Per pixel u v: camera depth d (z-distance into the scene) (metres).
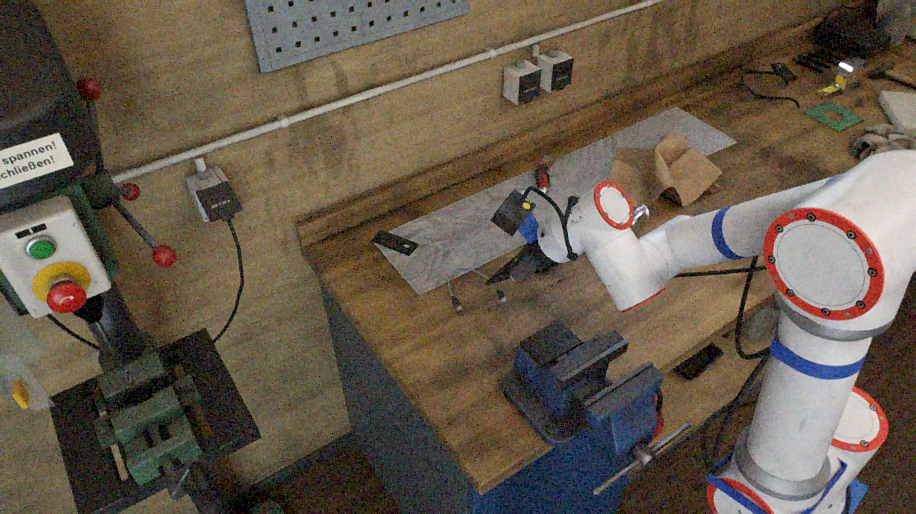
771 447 0.796
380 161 1.506
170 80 1.129
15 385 0.802
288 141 1.336
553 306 1.352
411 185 1.562
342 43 1.260
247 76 1.206
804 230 0.619
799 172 1.683
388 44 1.340
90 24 1.009
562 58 1.584
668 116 1.874
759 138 1.796
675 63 1.940
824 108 1.903
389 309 1.347
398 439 1.524
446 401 1.187
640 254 0.991
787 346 0.715
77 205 0.752
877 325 0.640
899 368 2.312
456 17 1.398
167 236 1.300
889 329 2.442
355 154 1.453
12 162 0.671
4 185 0.679
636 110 1.900
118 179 1.153
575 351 1.065
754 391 2.075
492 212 1.567
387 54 1.352
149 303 1.365
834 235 0.595
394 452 1.616
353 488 1.997
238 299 1.308
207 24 1.111
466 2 1.370
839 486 0.884
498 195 1.613
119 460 1.569
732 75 2.050
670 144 1.616
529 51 1.576
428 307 1.351
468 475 1.105
